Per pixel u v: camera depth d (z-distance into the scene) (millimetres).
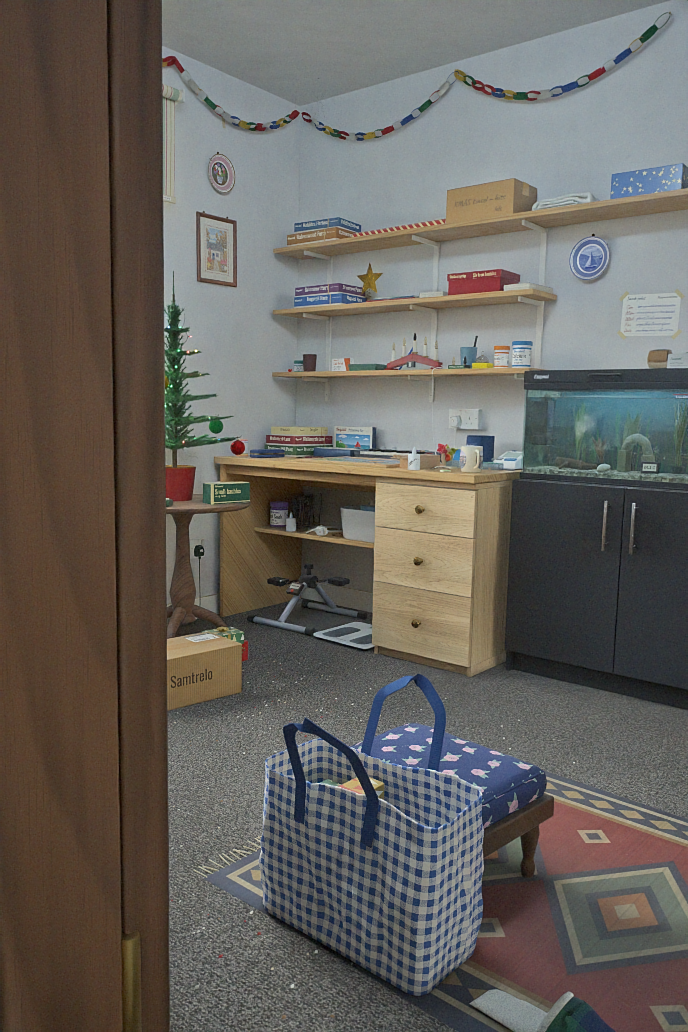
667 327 3022
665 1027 1305
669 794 2125
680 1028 1303
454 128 3494
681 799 2098
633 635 2790
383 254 3778
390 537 3187
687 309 2975
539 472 3007
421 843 1321
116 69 229
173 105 3353
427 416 3708
